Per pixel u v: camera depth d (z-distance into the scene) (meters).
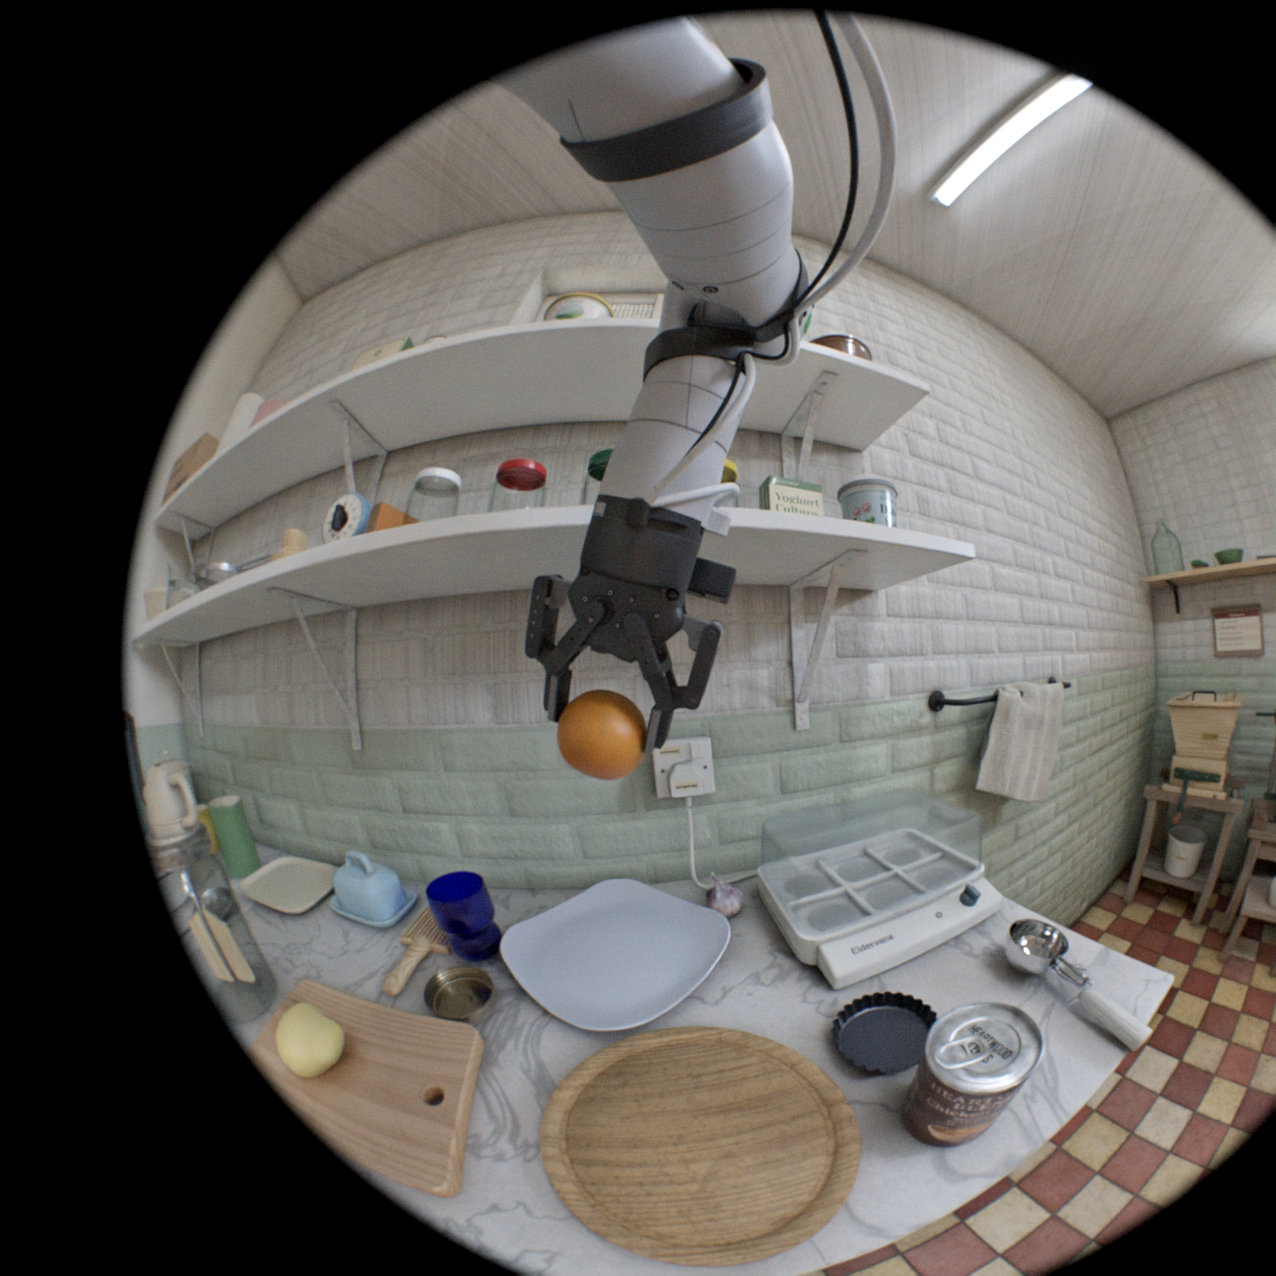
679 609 0.227
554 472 0.473
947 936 0.337
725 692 0.572
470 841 0.417
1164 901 0.897
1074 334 0.827
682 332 0.156
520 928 0.324
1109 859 1.159
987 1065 0.106
